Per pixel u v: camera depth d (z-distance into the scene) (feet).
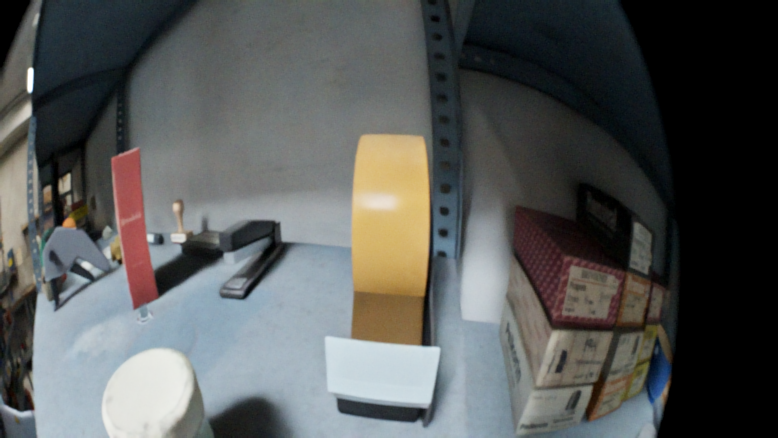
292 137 1.391
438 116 1.002
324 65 1.206
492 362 0.893
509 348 0.831
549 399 0.487
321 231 1.474
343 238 1.431
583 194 0.608
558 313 0.449
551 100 0.725
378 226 0.503
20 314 3.419
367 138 0.579
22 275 3.823
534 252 0.655
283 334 0.762
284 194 1.506
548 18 0.295
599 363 0.359
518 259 0.858
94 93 1.775
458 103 0.875
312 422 0.496
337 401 0.466
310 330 0.773
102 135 2.590
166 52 1.611
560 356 0.455
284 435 0.469
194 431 0.278
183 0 1.313
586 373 0.400
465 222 1.139
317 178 1.399
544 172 0.865
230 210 1.709
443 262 1.108
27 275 4.336
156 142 1.913
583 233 0.565
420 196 0.479
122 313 0.856
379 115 1.178
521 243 0.804
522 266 0.796
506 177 0.984
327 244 1.480
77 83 1.152
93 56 1.082
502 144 0.951
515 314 0.826
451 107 0.963
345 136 1.276
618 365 0.273
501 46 0.704
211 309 0.894
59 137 1.867
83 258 1.034
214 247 1.300
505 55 0.749
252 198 1.607
